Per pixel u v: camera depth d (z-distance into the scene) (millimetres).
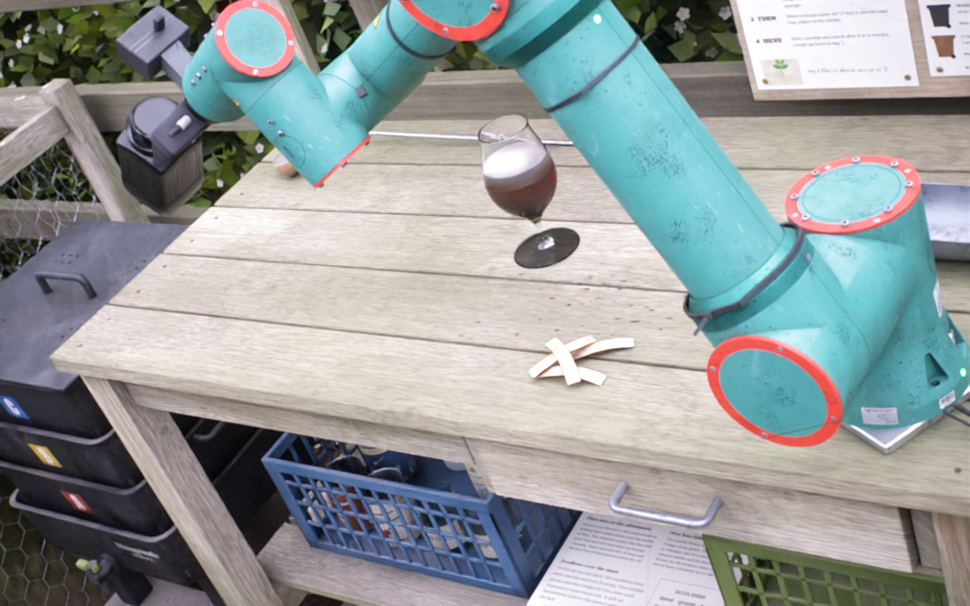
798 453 1260
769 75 1727
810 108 1810
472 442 1558
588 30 1010
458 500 1883
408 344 1623
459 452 1585
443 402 1506
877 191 1164
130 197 2714
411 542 2124
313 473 2048
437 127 2085
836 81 1682
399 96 1398
